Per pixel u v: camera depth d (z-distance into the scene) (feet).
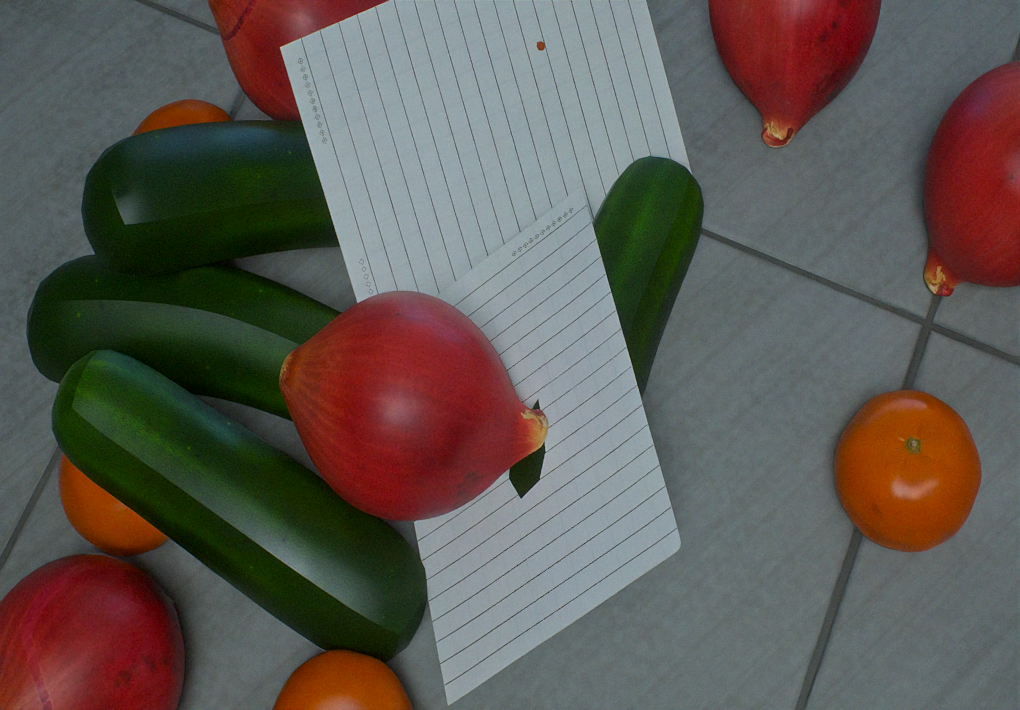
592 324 2.309
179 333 2.372
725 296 2.516
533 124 2.508
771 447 2.424
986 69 2.641
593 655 2.324
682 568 2.364
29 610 2.133
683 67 2.668
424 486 2.181
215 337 2.369
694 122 2.630
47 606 2.131
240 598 2.379
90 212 2.292
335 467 2.194
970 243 2.377
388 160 2.445
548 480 2.252
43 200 2.632
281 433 2.469
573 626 2.341
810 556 2.362
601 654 2.324
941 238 2.420
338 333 2.207
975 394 2.440
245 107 2.678
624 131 2.553
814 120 2.622
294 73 2.389
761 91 2.526
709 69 2.665
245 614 2.370
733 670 2.307
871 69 2.651
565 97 2.520
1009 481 2.389
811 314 2.499
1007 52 2.651
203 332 2.370
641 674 2.311
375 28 2.420
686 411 2.451
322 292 2.551
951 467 2.272
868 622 2.323
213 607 2.376
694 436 2.436
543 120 2.512
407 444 2.154
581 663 2.321
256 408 2.415
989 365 2.456
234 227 2.361
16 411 2.501
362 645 2.243
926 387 2.448
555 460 2.258
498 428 2.209
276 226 2.403
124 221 2.269
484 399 2.191
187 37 2.732
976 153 2.339
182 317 2.373
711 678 2.305
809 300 2.507
